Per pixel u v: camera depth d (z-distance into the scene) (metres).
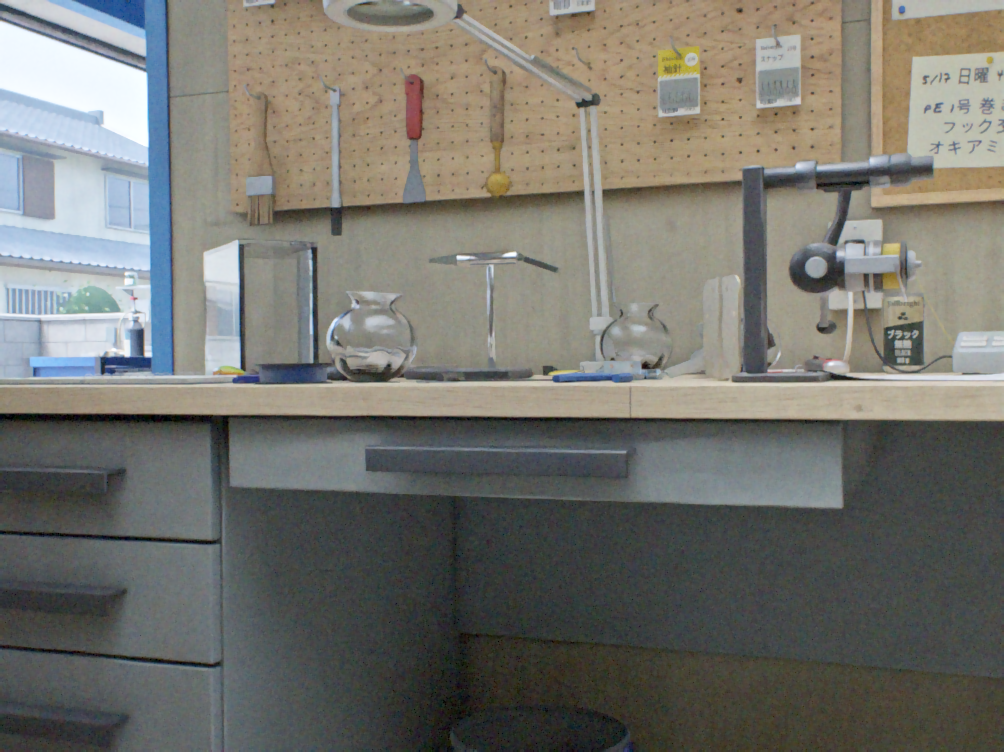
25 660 1.325
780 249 1.683
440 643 1.770
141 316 9.597
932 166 1.034
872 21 1.615
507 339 1.838
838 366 1.296
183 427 1.242
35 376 4.973
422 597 1.712
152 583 1.260
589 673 1.799
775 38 1.598
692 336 1.731
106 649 1.284
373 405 1.138
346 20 1.415
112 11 4.856
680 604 1.693
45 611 1.271
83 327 9.938
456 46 1.834
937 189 1.593
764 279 1.091
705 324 1.227
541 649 1.827
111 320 9.830
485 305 1.850
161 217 2.064
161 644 1.258
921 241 1.614
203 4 2.030
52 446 1.306
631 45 1.732
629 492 1.067
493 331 1.456
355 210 1.931
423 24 1.434
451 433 1.130
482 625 1.806
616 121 1.743
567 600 1.755
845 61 1.646
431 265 1.883
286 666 1.366
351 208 1.934
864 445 1.234
